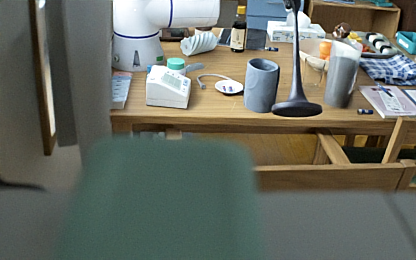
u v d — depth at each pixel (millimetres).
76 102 680
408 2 2974
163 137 303
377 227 324
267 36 2018
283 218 327
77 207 239
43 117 806
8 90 627
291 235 313
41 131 819
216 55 1787
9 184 489
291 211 334
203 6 1585
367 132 1530
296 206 340
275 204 340
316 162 1500
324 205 342
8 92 627
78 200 244
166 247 223
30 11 711
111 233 228
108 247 219
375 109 1495
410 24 2986
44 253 282
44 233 297
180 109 1402
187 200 254
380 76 1679
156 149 292
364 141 2702
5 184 488
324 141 1417
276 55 1833
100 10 668
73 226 227
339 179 964
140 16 1539
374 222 328
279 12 2944
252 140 2628
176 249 222
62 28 679
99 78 654
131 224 234
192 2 1571
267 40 1974
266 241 307
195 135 2633
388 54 1887
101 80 717
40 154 815
